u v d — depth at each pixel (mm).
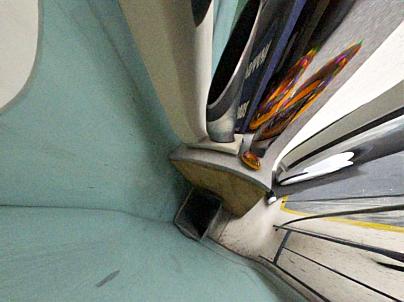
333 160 585
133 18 172
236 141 278
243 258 804
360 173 652
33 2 193
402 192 702
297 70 272
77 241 165
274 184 799
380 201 702
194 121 227
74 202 235
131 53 241
